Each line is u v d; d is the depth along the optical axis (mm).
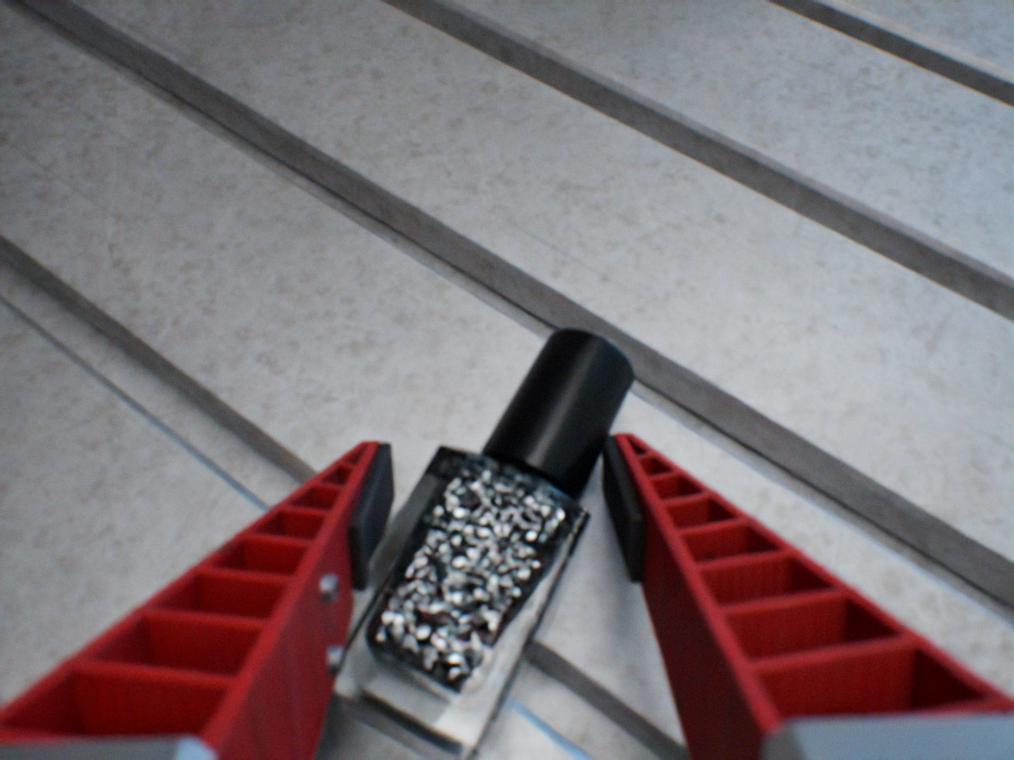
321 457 151
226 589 91
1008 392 156
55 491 148
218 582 91
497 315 165
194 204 180
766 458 163
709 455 150
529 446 129
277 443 152
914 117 191
